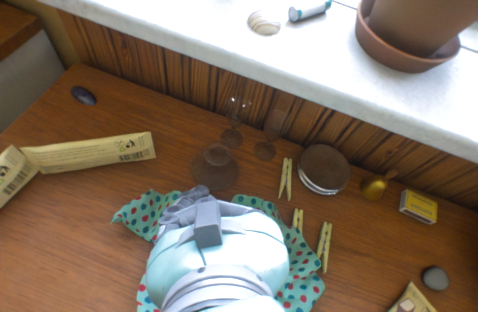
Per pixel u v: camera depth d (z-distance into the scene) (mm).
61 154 360
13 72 464
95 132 439
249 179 440
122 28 254
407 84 253
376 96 238
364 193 455
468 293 402
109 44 468
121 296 334
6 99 470
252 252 157
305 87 240
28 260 338
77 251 351
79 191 389
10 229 352
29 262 337
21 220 359
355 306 370
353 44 271
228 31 251
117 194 396
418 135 241
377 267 401
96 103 467
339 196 450
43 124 432
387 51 243
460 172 439
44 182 388
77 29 464
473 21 219
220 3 271
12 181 354
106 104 469
